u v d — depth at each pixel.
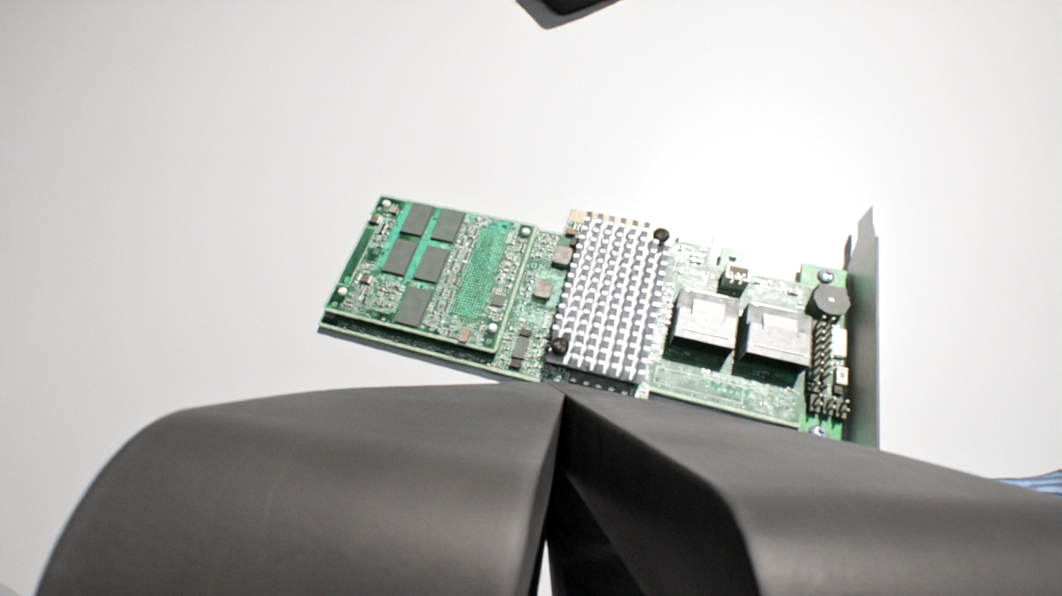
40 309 0.197
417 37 0.252
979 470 0.146
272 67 0.250
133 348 0.186
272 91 0.242
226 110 0.239
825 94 0.214
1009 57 0.215
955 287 0.171
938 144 0.198
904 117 0.205
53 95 0.254
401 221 0.191
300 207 0.209
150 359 0.183
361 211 0.206
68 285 0.201
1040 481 0.135
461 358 0.170
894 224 0.184
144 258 0.204
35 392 0.181
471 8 0.259
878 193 0.190
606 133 0.214
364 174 0.214
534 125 0.219
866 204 0.189
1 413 0.178
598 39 0.241
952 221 0.183
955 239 0.179
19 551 0.157
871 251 0.162
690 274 0.177
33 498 0.164
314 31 0.260
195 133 0.234
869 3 0.237
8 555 0.157
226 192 0.216
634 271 0.167
